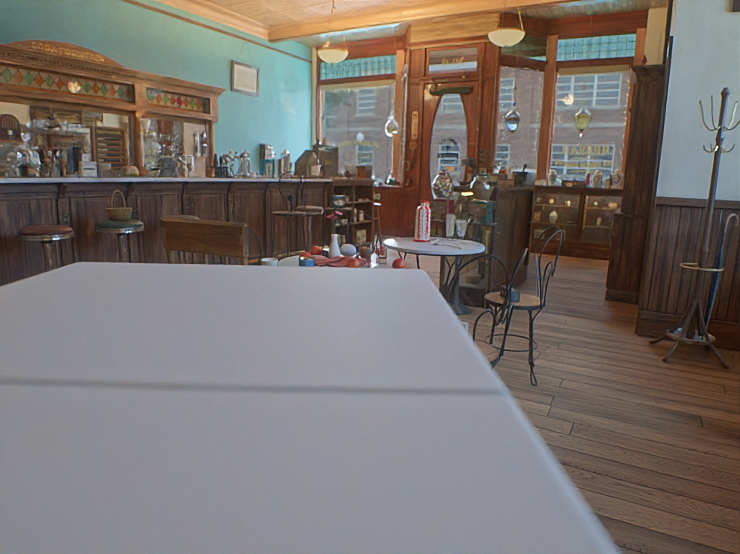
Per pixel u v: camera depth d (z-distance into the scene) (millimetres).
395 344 550
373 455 329
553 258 7376
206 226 1418
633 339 3623
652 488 1829
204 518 262
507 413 392
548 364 3094
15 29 5492
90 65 6074
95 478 291
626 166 4573
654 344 3517
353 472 309
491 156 8113
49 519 254
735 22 3106
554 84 8202
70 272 882
